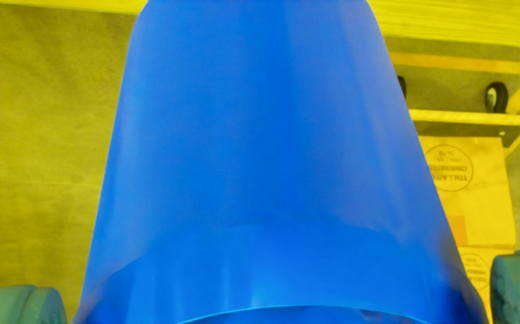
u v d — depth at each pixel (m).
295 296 0.131
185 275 0.138
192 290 0.135
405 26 0.554
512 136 2.146
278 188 0.149
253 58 0.178
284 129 0.161
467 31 0.560
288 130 0.161
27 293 0.142
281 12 0.192
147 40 0.204
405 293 0.137
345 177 0.154
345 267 0.136
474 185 2.084
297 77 0.174
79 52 2.018
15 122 2.317
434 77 2.154
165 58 0.190
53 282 3.548
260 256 0.137
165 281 0.139
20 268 3.383
